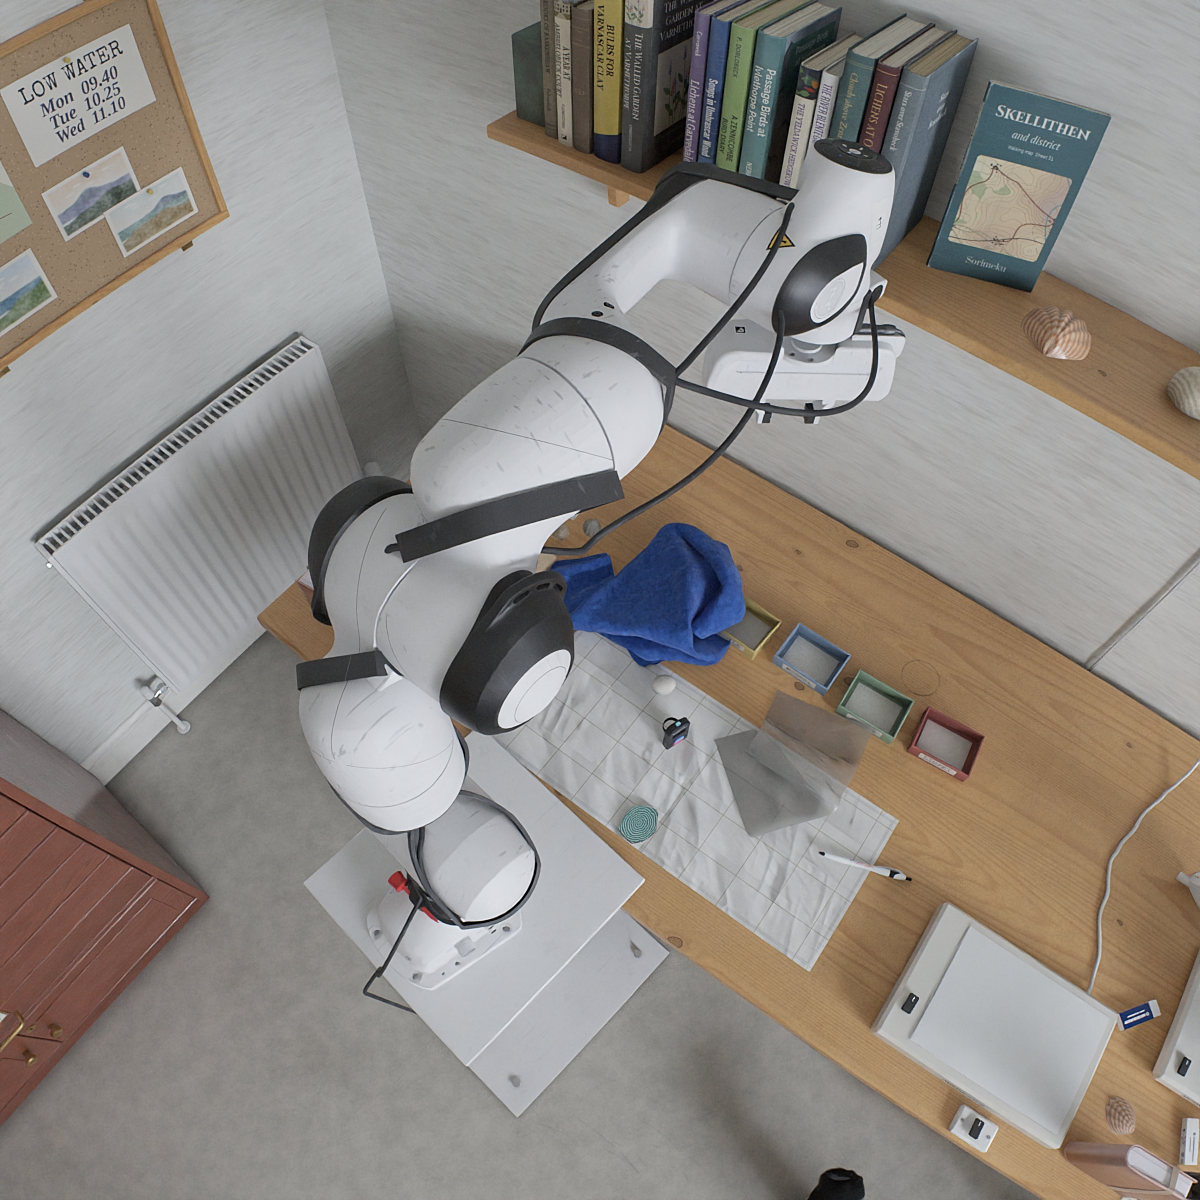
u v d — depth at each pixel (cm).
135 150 119.7
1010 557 129.9
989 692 130.2
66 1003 149.1
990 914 111.7
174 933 176.2
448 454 49.1
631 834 116.5
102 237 123.7
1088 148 74.3
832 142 63.4
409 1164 154.9
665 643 127.8
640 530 145.0
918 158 81.7
